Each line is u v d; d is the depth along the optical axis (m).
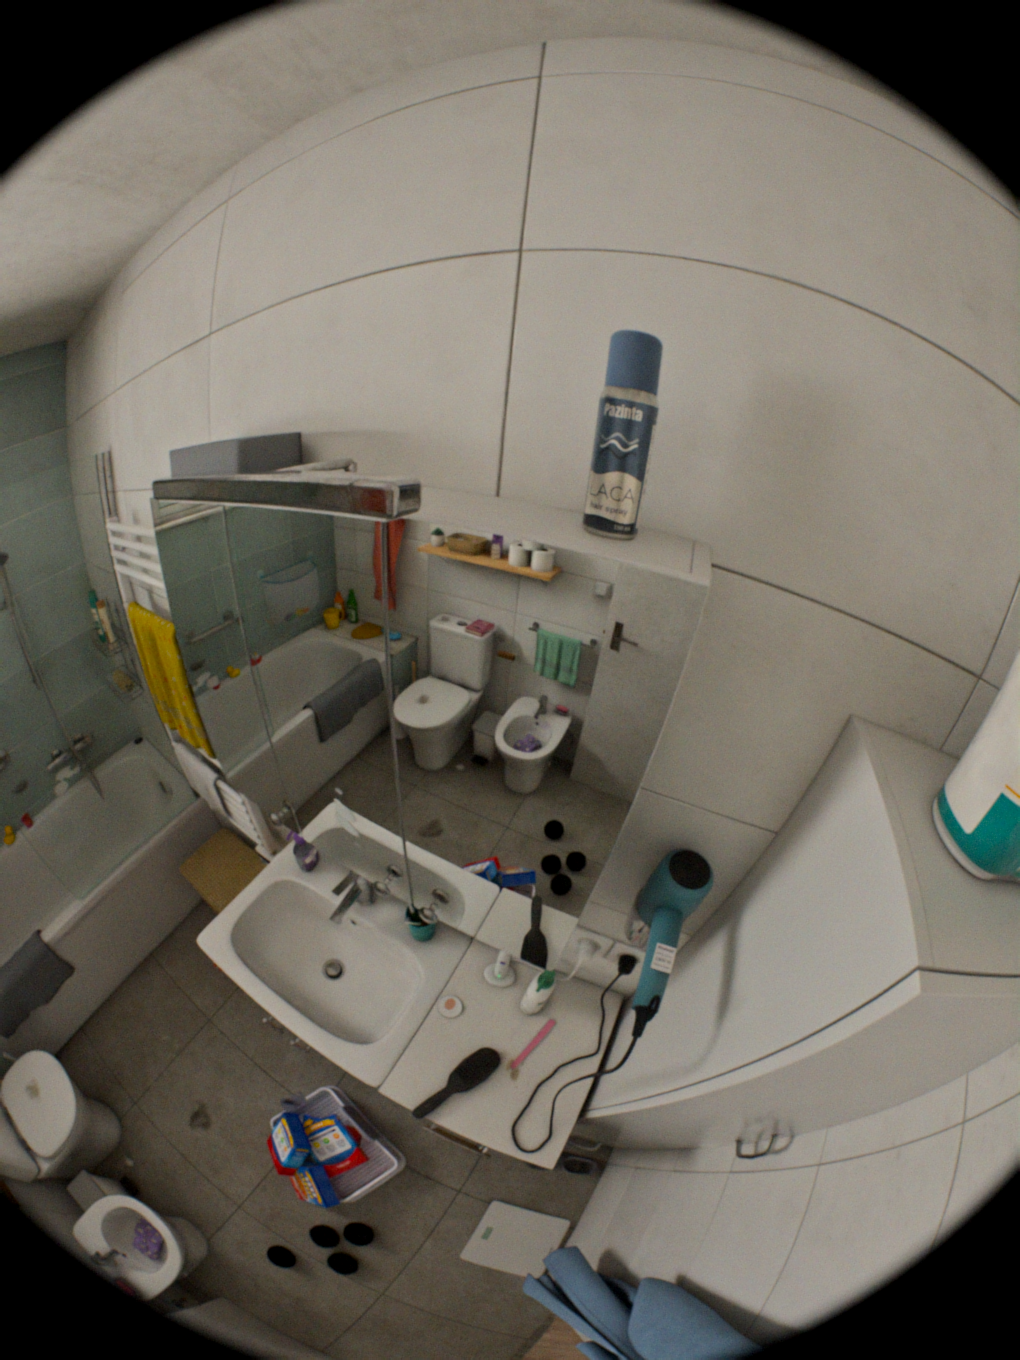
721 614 0.401
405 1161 0.876
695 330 0.280
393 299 0.369
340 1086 1.096
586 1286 0.236
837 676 0.366
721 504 0.352
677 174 0.186
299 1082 1.069
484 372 0.382
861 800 0.299
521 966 0.904
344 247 0.344
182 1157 0.604
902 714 0.340
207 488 0.327
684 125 0.138
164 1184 0.449
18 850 1.025
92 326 0.610
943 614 0.276
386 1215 0.664
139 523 0.851
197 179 0.264
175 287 0.453
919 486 0.242
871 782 0.291
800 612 0.360
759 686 0.415
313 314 0.410
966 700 0.288
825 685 0.377
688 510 0.370
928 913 0.167
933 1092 0.154
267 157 0.259
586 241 0.267
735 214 0.192
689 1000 0.500
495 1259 0.528
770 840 0.491
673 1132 0.477
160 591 0.934
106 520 0.880
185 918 1.529
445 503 0.393
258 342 0.461
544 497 0.427
